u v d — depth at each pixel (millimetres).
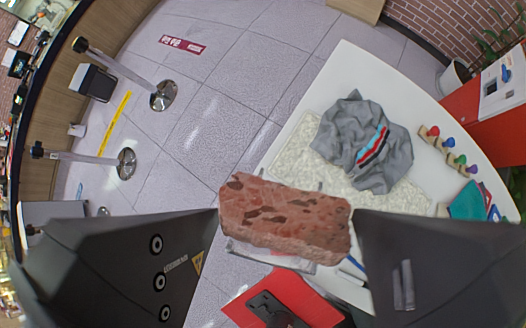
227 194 116
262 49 1263
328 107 414
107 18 1242
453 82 736
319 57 1167
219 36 1358
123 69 933
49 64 949
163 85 1389
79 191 1667
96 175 1582
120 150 1481
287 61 1215
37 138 1211
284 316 343
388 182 357
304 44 1196
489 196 265
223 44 1340
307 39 1193
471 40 499
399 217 58
